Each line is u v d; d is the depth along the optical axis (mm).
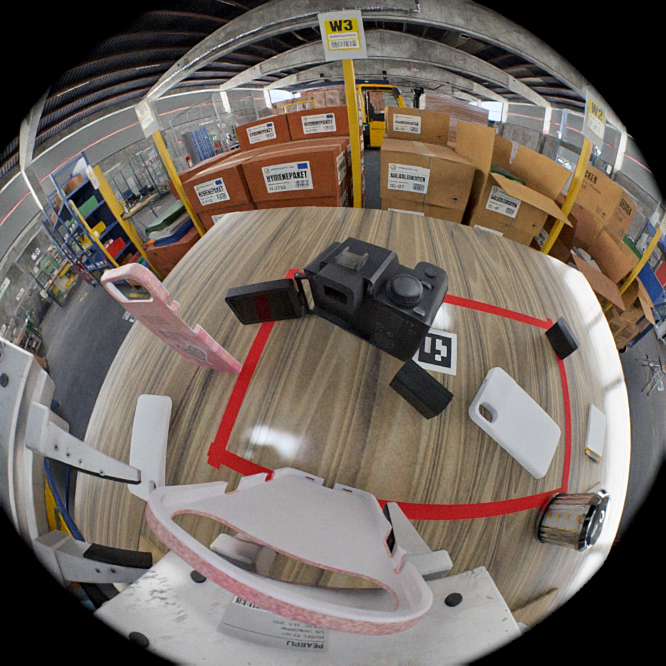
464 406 169
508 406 149
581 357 151
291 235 359
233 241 382
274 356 228
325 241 334
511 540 71
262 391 207
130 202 5267
